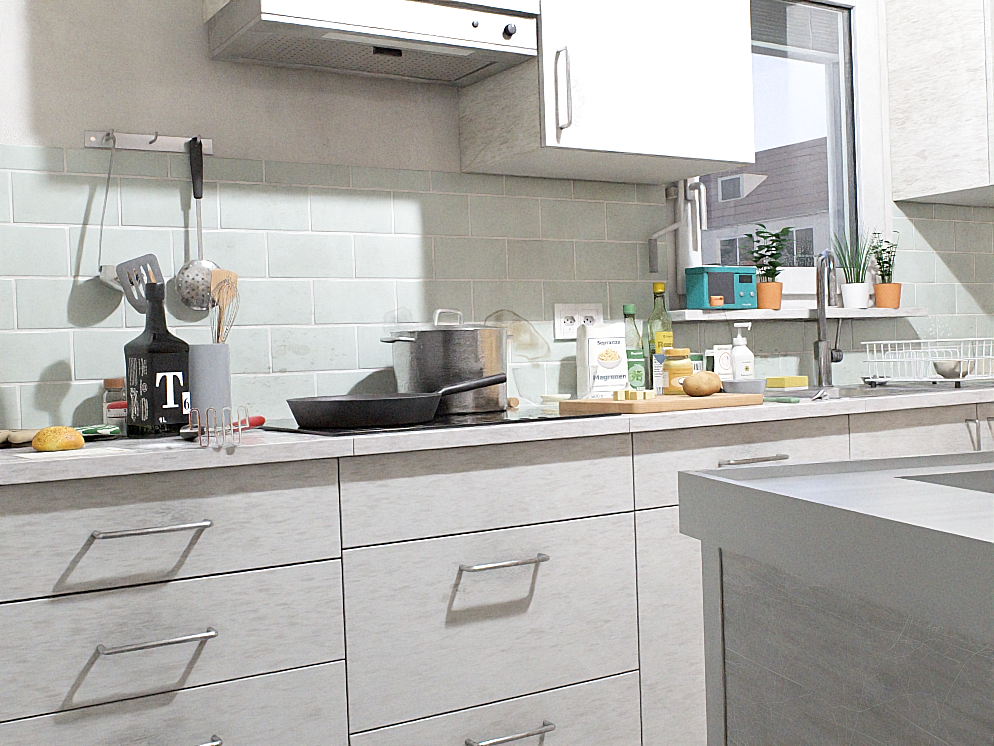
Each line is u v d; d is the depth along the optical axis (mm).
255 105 2351
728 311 2920
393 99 2522
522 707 1978
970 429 2651
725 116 2580
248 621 1715
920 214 3480
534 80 2340
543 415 2110
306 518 1766
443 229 2583
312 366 2411
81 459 1568
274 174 2368
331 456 1768
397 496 1851
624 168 2635
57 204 2138
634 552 2113
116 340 2195
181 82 2269
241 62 2291
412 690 1863
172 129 2259
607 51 2401
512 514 1969
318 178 2421
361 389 2472
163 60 2250
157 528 1608
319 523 1778
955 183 3224
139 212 2220
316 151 2423
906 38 3346
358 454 1792
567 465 2032
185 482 1665
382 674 1834
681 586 2174
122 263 2017
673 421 2139
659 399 2262
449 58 2329
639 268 2888
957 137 3213
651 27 2466
